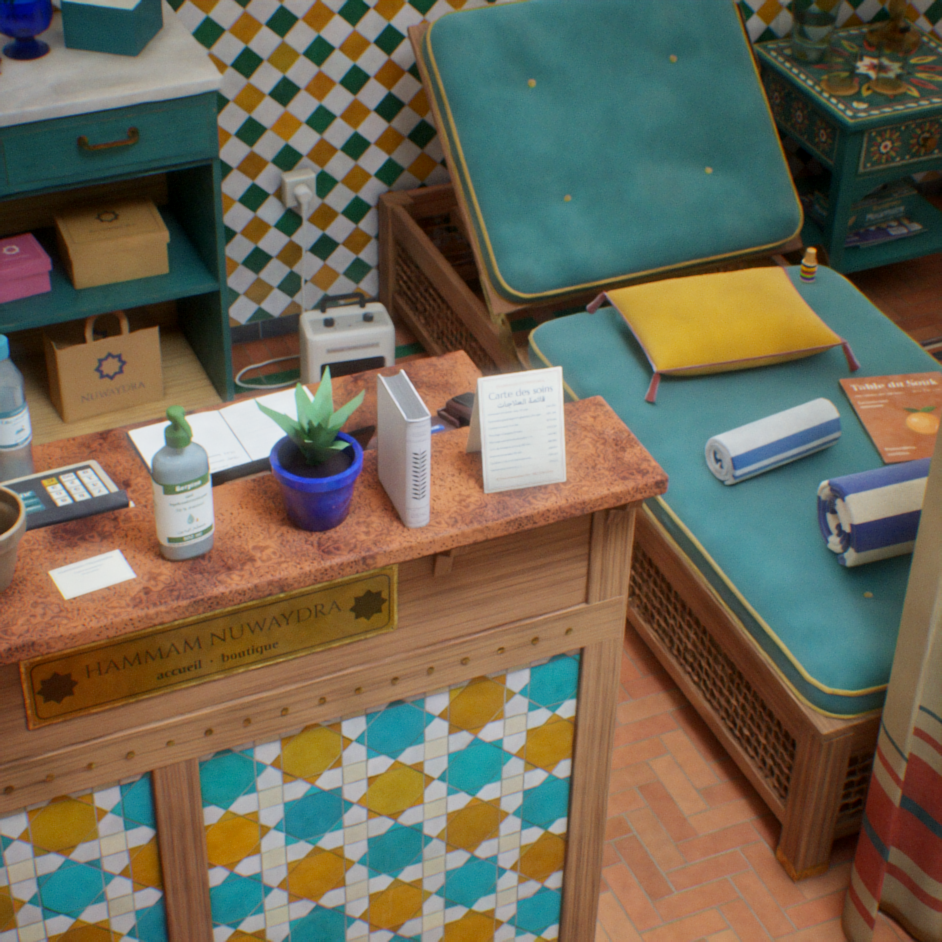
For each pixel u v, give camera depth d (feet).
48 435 13.710
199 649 7.690
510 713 8.707
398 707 8.387
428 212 15.148
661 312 12.501
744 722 11.589
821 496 10.933
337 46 14.161
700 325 12.349
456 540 7.652
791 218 13.844
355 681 8.140
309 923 8.963
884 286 16.219
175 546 7.376
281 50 13.993
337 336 13.983
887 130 14.777
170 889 8.401
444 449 8.052
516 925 9.631
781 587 10.813
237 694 7.933
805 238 15.788
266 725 8.071
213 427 9.215
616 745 11.856
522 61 13.494
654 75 13.780
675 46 13.901
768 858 11.160
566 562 8.290
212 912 8.644
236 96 14.055
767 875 11.059
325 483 7.387
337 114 14.483
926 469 10.865
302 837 8.607
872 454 11.849
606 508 7.902
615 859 11.125
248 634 7.752
